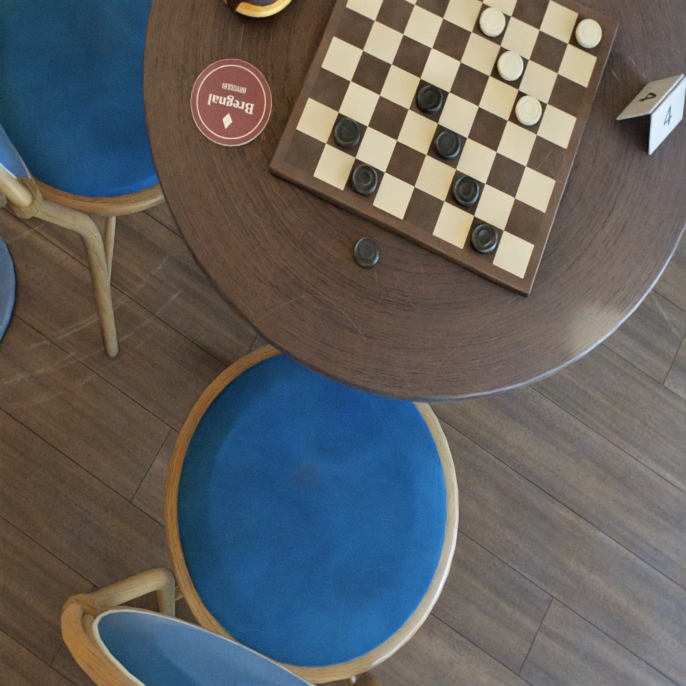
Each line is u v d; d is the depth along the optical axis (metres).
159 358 1.746
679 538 1.737
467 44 1.080
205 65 1.070
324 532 1.224
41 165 1.312
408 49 1.074
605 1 1.118
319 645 1.202
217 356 1.753
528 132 1.062
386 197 1.036
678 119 1.085
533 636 1.685
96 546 1.671
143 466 1.704
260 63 1.075
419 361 1.016
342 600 1.209
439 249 1.028
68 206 1.323
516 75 1.068
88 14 1.352
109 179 1.313
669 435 1.775
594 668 1.681
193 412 1.273
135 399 1.728
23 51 1.335
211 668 0.933
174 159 1.045
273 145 1.056
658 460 1.764
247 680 0.947
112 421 1.717
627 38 1.110
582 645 1.687
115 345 1.702
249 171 1.048
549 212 1.044
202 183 1.042
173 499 1.247
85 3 1.355
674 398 1.790
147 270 1.779
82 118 1.320
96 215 1.335
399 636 1.229
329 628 1.203
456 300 1.032
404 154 1.048
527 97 1.063
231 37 1.079
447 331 1.024
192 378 1.742
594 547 1.724
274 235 1.034
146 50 1.070
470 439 1.751
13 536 1.666
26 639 1.633
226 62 1.070
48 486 1.687
